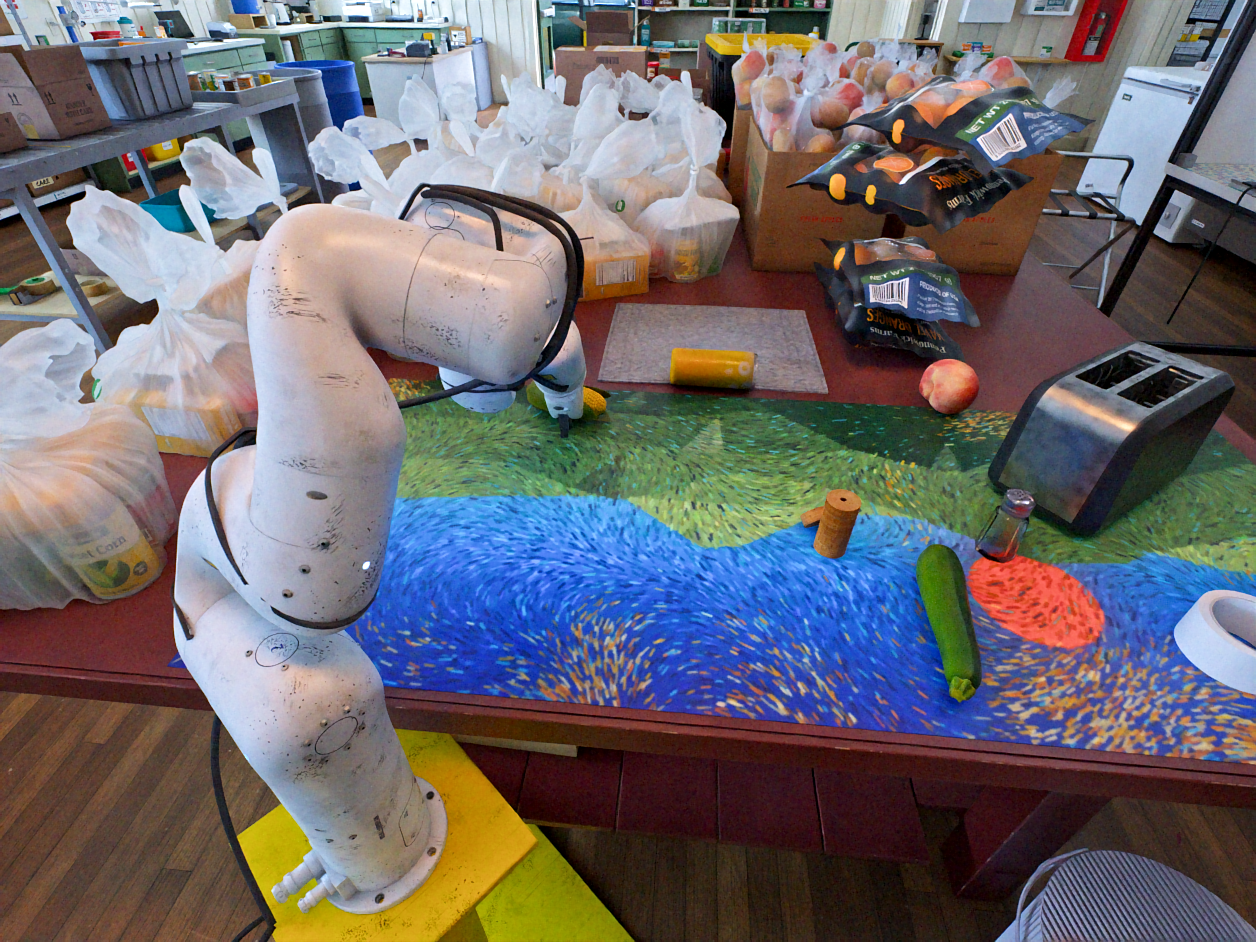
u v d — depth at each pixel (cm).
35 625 71.0
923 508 87.4
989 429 102.9
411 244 38.0
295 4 737.8
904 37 677.7
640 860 121.8
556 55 221.4
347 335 37.0
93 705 146.9
